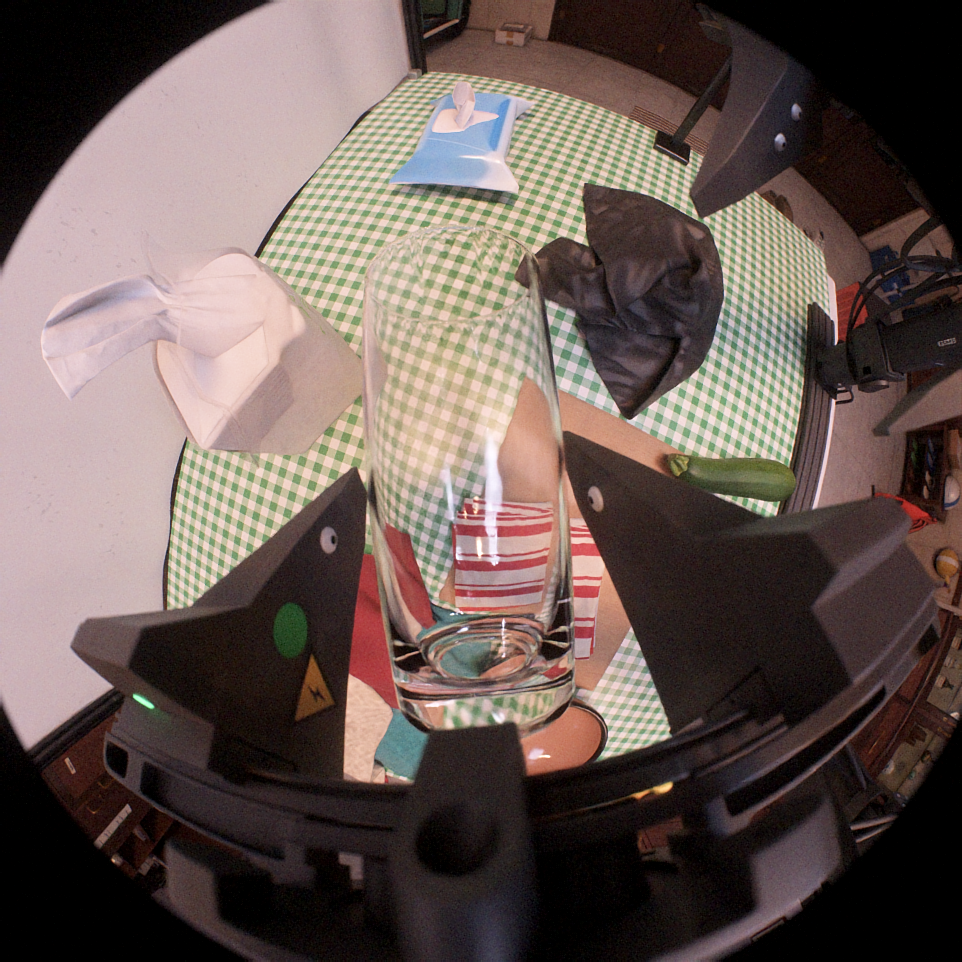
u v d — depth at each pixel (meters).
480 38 0.897
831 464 1.158
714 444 0.352
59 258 0.066
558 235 0.329
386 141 0.309
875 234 0.854
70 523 0.168
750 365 0.346
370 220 0.322
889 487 1.191
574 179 0.322
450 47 0.908
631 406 0.343
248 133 0.173
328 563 0.074
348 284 0.328
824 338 0.325
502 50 0.922
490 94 0.257
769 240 0.331
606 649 0.362
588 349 0.341
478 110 0.259
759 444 0.353
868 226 0.869
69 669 0.144
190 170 0.147
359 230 0.322
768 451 0.354
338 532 0.080
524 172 0.320
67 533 0.164
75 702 0.137
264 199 0.273
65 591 0.160
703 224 0.322
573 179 0.322
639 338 0.337
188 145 0.120
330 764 0.056
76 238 0.073
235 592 0.050
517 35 0.809
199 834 1.059
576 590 0.340
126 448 0.238
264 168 0.235
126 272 0.150
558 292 0.326
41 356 0.092
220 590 0.051
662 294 0.303
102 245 0.105
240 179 0.217
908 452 1.184
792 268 0.335
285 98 0.167
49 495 0.137
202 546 0.345
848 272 1.079
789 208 0.973
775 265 0.335
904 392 1.151
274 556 0.060
